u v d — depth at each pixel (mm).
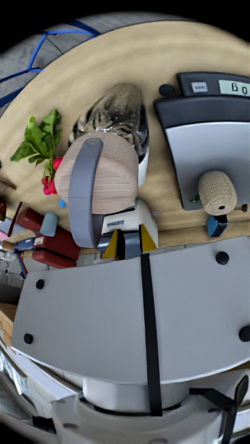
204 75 82
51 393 429
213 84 91
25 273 699
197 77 89
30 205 439
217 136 166
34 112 148
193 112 142
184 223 547
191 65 81
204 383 55
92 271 67
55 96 131
